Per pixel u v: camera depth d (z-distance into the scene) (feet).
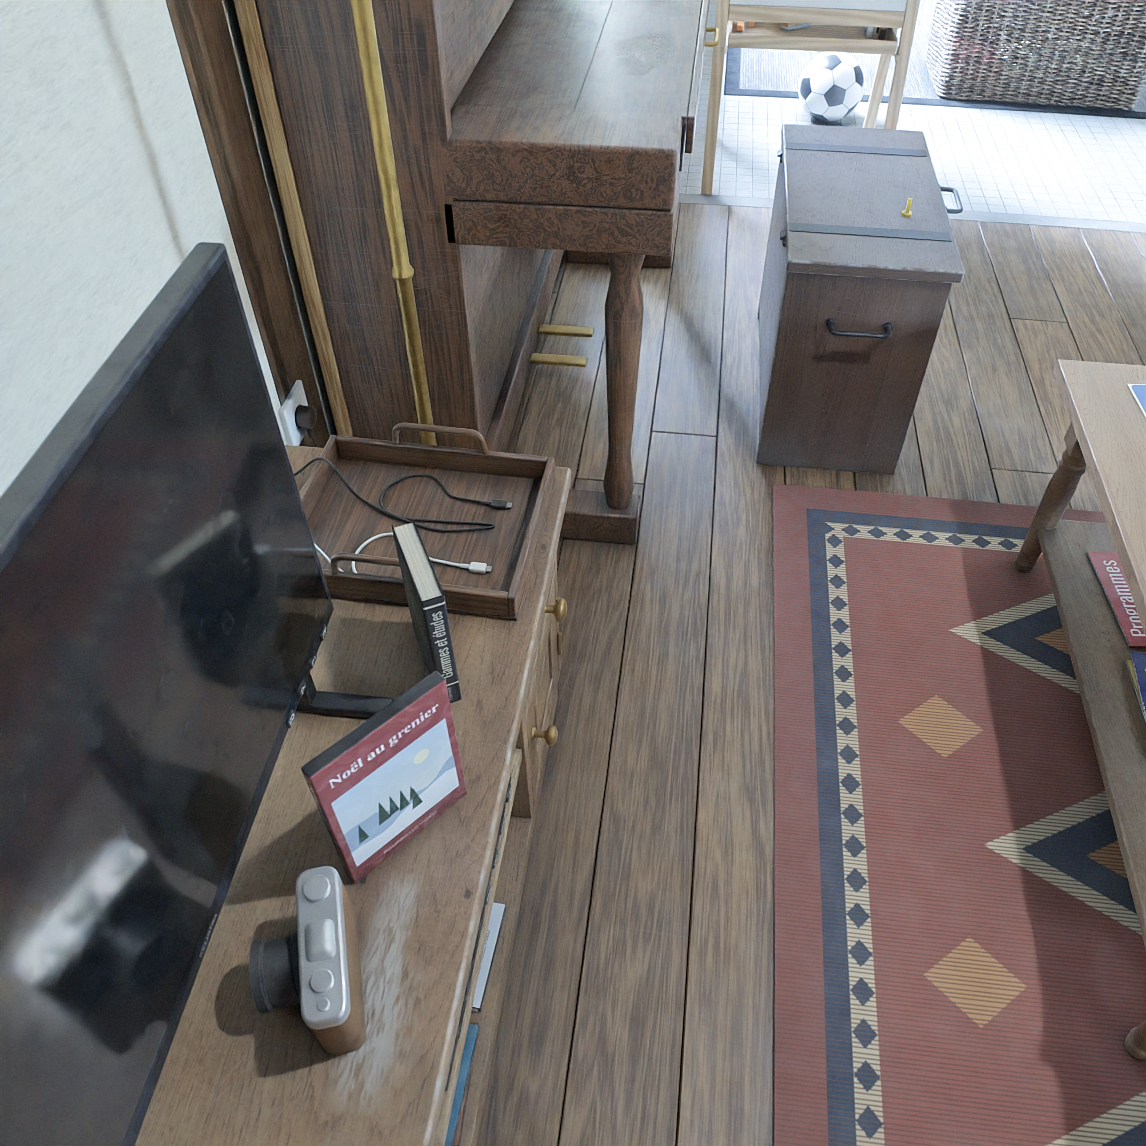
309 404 5.367
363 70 3.452
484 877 2.844
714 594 5.755
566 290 8.145
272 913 2.764
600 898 4.467
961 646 5.427
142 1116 2.236
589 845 4.653
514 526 3.823
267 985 2.435
